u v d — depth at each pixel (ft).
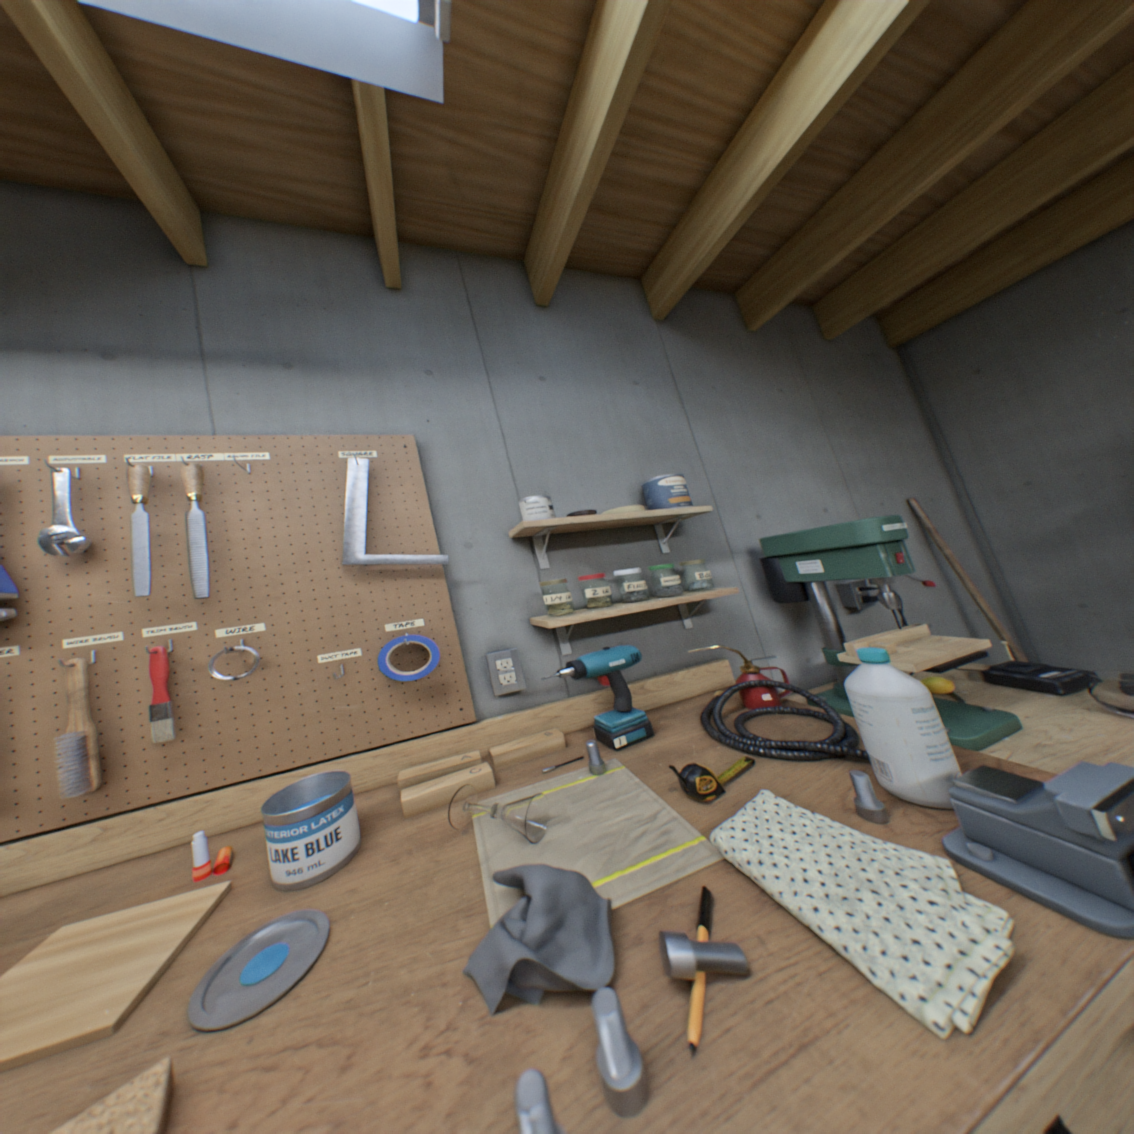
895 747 1.507
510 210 3.025
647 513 2.783
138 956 1.258
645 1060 0.830
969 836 1.244
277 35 1.210
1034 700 2.664
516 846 1.567
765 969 0.976
